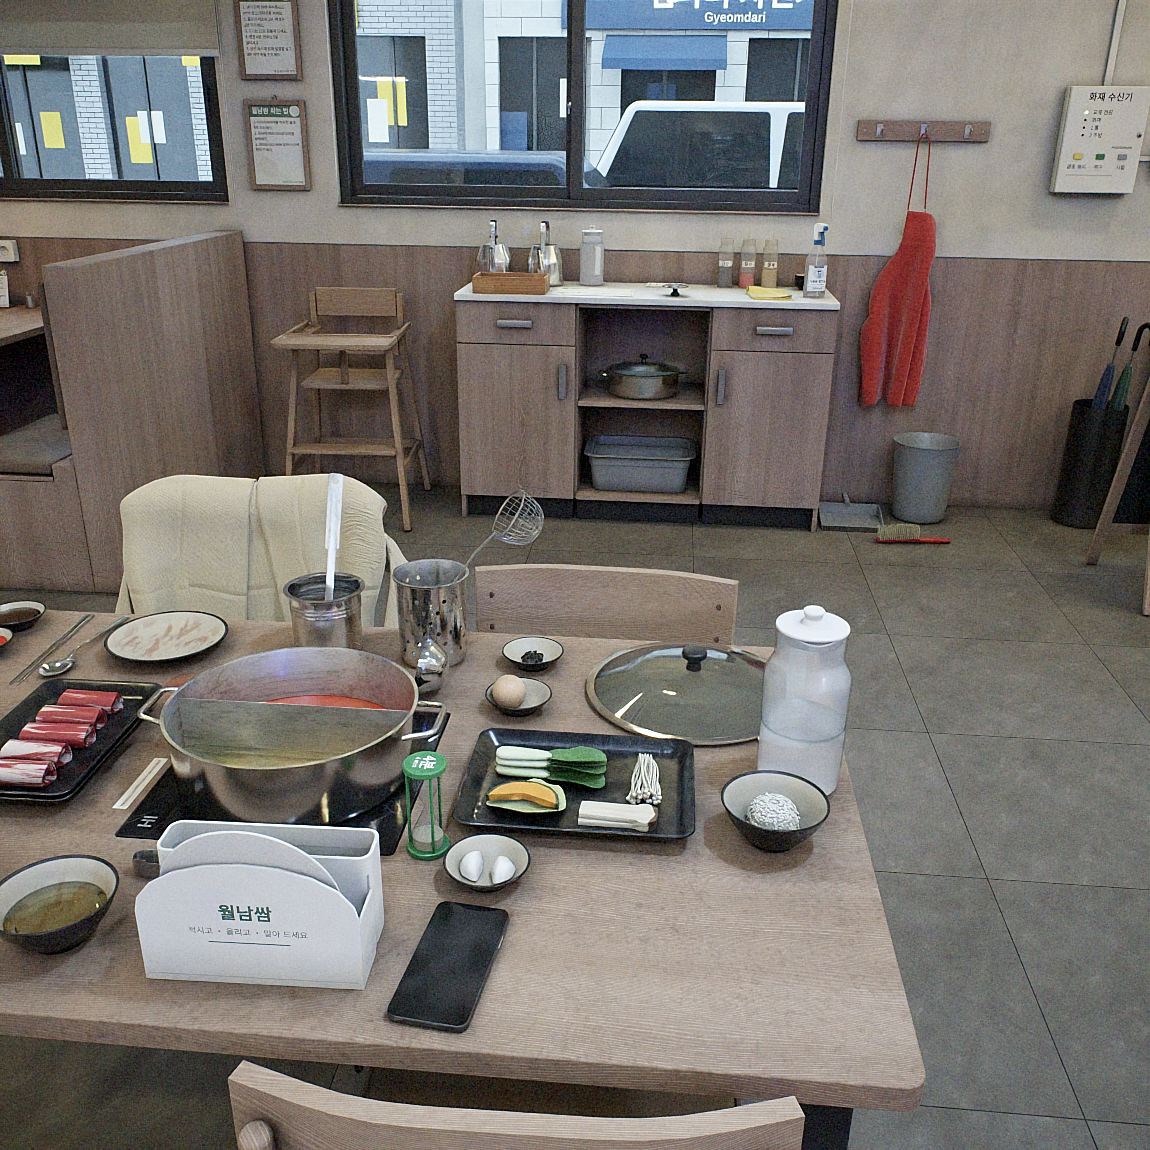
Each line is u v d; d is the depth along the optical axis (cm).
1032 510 451.1
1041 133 400.1
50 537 353.5
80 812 119.4
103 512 348.3
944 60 394.1
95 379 332.9
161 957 95.1
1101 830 242.4
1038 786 258.6
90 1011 92.5
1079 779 261.6
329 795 115.3
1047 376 432.5
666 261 429.7
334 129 424.4
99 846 113.8
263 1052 91.3
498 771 125.4
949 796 254.2
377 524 202.0
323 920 92.5
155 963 95.4
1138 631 341.0
